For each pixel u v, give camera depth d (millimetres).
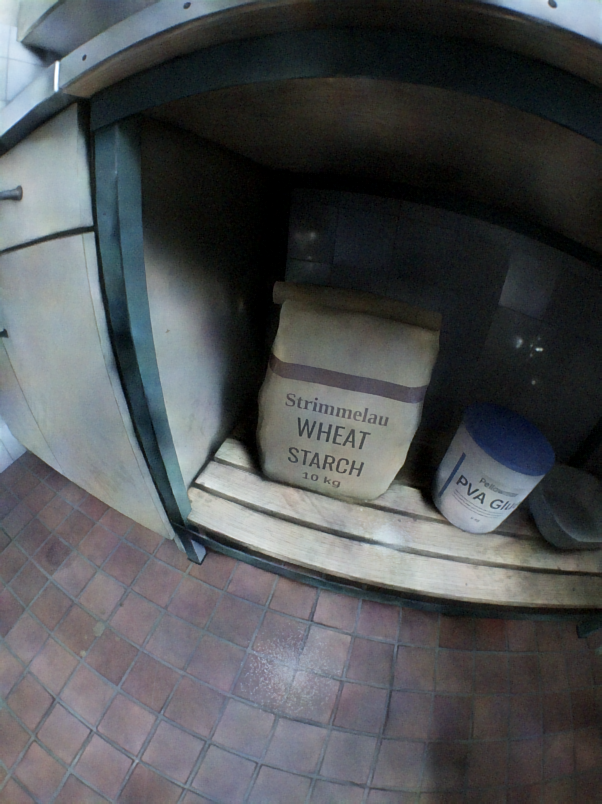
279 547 470
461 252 551
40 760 157
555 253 448
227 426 733
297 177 562
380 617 524
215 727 314
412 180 451
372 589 584
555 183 202
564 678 299
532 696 295
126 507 551
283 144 348
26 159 176
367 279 672
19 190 198
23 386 456
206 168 352
